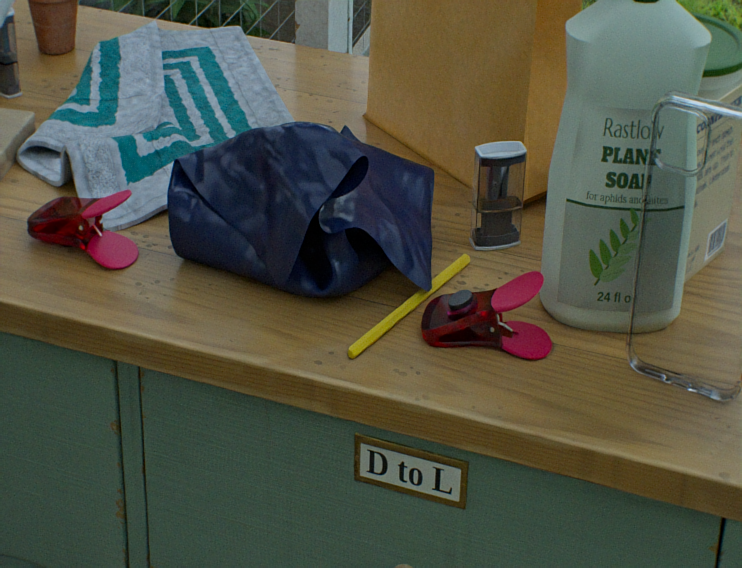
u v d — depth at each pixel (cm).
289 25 393.3
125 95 118.5
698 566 86.8
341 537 95.8
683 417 86.8
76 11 130.0
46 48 129.9
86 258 100.5
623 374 90.4
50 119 115.4
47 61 129.0
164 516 100.7
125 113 116.5
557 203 91.8
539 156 106.6
